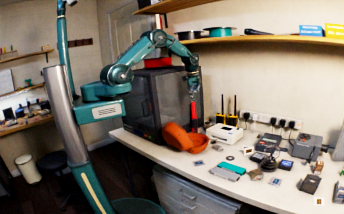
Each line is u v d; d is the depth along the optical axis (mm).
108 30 2073
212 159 889
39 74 1903
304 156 723
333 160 635
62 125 655
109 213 834
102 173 1984
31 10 1585
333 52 642
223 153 931
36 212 1211
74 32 2086
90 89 711
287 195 539
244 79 1106
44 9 1703
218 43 1153
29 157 1665
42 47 1749
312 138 735
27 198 1387
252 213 1000
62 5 700
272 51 912
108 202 839
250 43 994
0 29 1373
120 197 1574
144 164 2152
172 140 928
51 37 1894
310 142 705
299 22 725
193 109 1149
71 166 695
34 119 1520
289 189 568
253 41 942
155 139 1083
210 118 1404
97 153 2465
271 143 875
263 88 1029
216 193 849
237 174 715
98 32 2312
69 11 1947
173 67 1192
